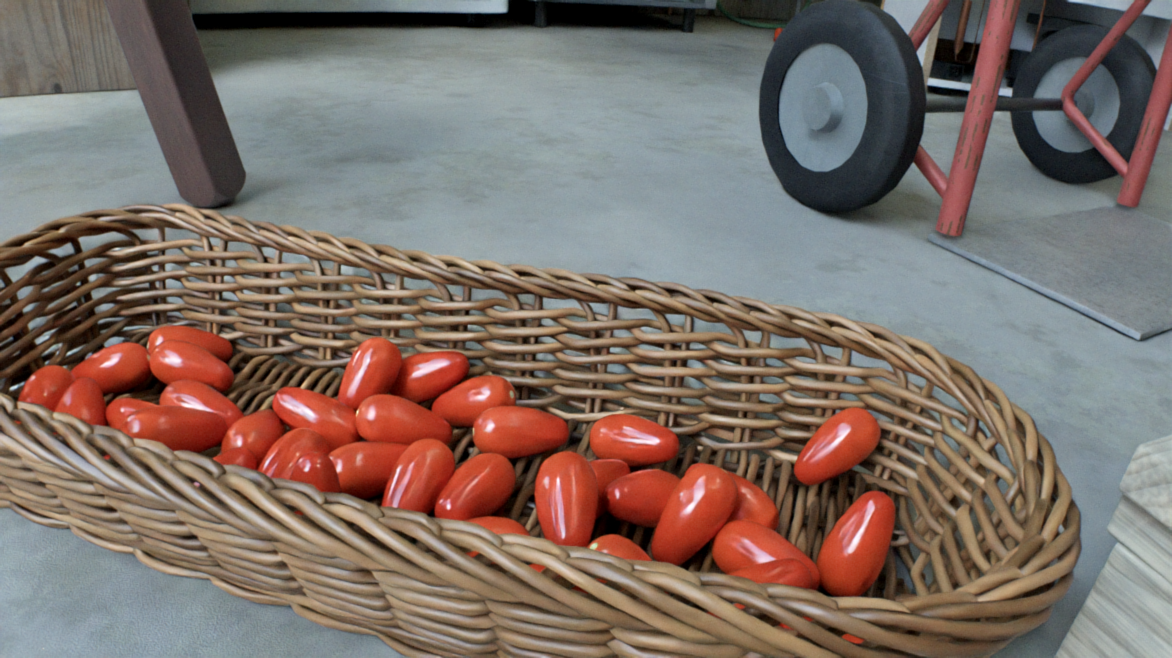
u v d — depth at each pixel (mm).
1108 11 1513
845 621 191
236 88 1121
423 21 1974
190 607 282
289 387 345
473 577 208
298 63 1331
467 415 364
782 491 348
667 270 602
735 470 364
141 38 569
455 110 1051
